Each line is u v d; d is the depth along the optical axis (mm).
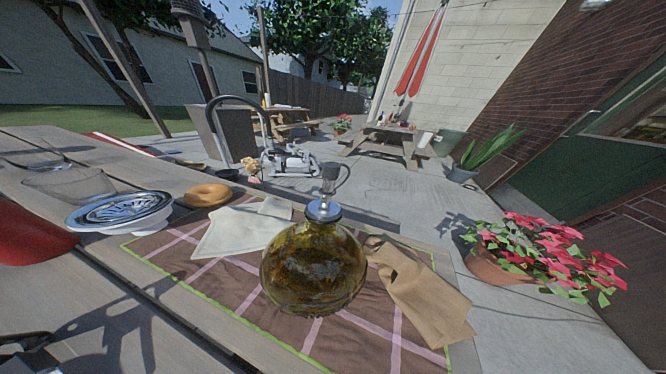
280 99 5213
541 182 1434
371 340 185
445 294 226
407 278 225
